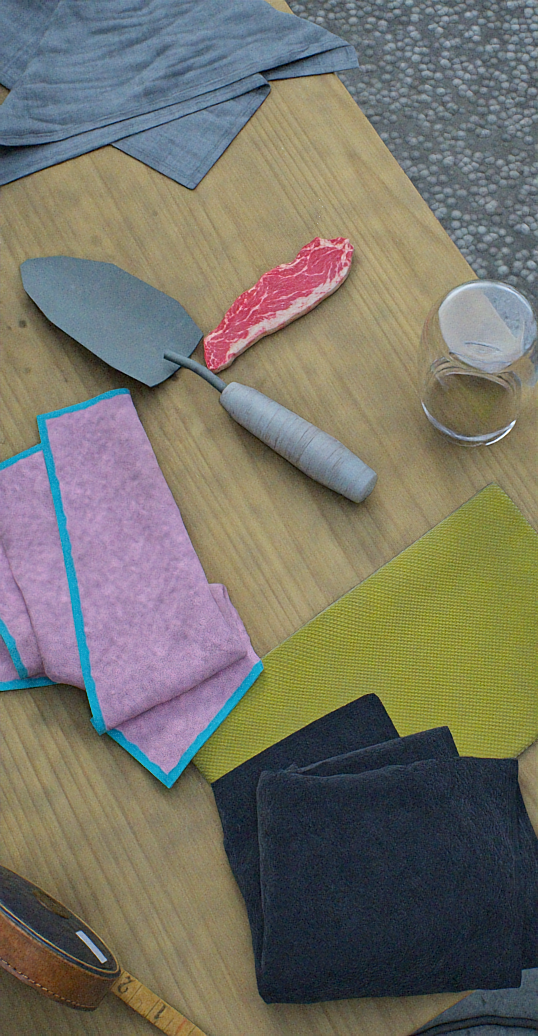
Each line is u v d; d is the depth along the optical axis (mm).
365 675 724
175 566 737
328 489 772
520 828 683
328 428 788
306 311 815
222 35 894
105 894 681
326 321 818
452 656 728
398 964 636
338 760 685
